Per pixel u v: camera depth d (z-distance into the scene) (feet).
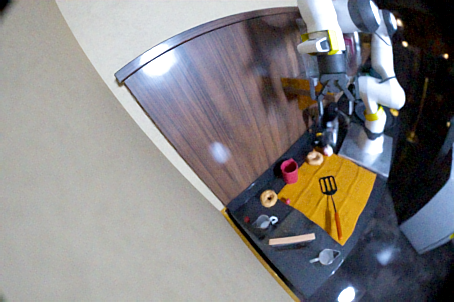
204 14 1.024
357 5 0.285
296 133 2.376
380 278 1.410
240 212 2.329
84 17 0.504
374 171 1.504
